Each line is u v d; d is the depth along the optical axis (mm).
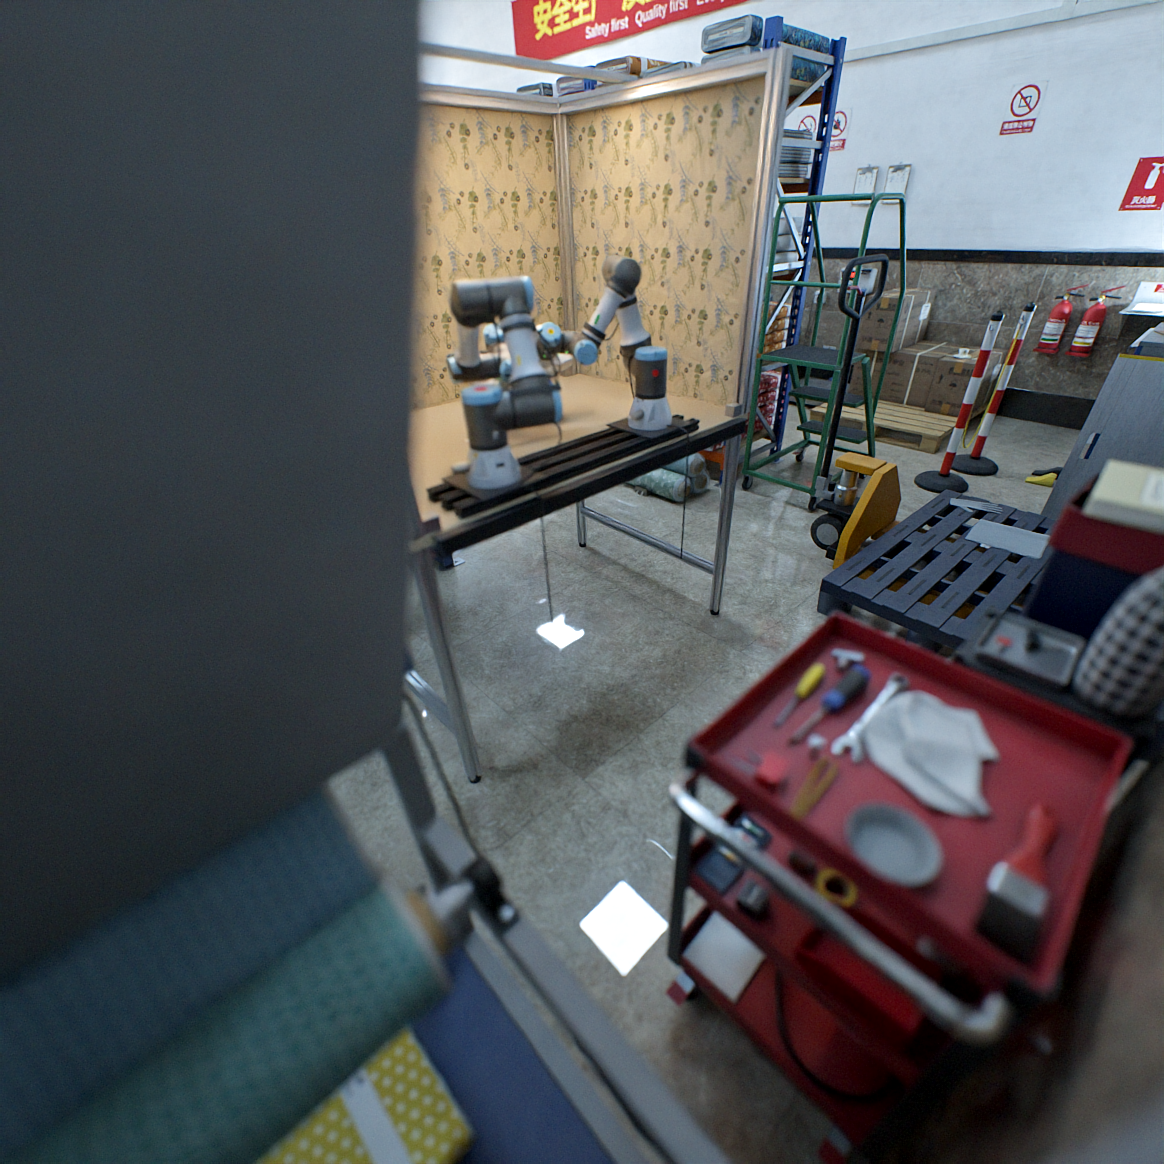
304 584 358
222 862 682
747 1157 974
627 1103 614
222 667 368
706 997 1173
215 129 169
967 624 1921
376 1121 860
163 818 470
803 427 3364
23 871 395
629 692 1924
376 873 768
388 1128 853
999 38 3486
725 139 1529
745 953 1102
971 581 2137
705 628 2206
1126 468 932
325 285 225
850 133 4233
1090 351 3762
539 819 1529
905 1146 946
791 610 2289
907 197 4145
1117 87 3234
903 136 4017
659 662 2047
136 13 143
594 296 2100
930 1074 667
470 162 1746
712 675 1983
